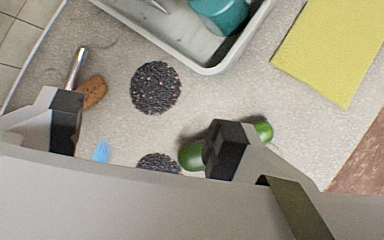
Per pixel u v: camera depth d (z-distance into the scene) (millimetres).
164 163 570
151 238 56
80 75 634
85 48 617
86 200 58
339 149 495
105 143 616
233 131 116
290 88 525
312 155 508
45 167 62
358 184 1292
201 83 569
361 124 487
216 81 561
